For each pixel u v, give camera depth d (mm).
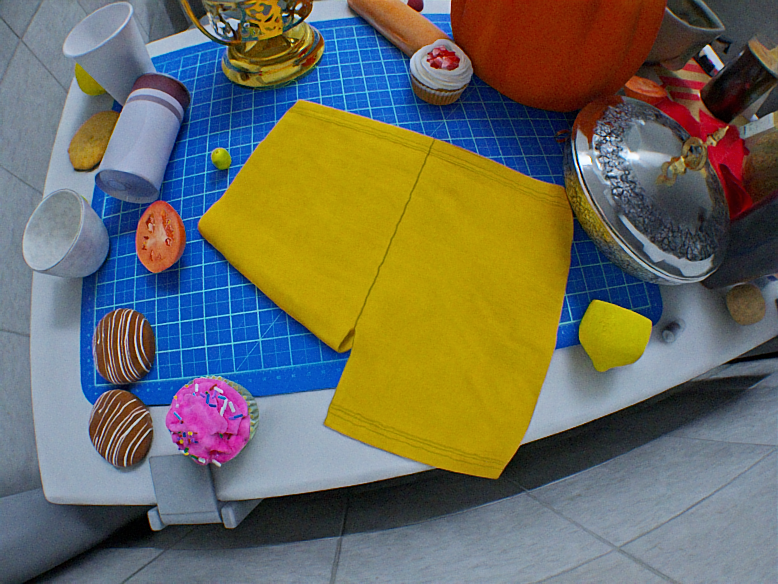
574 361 306
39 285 316
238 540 427
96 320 306
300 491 282
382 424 290
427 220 329
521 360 301
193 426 222
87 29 282
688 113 345
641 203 246
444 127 358
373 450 287
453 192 337
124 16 292
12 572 204
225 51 378
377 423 291
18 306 401
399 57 383
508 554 281
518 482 470
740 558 142
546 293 315
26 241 257
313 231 323
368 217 329
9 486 309
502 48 294
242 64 349
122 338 283
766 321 316
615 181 253
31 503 275
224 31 296
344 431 289
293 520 496
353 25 398
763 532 150
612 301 316
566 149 291
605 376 302
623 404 298
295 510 546
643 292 319
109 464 276
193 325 306
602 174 256
